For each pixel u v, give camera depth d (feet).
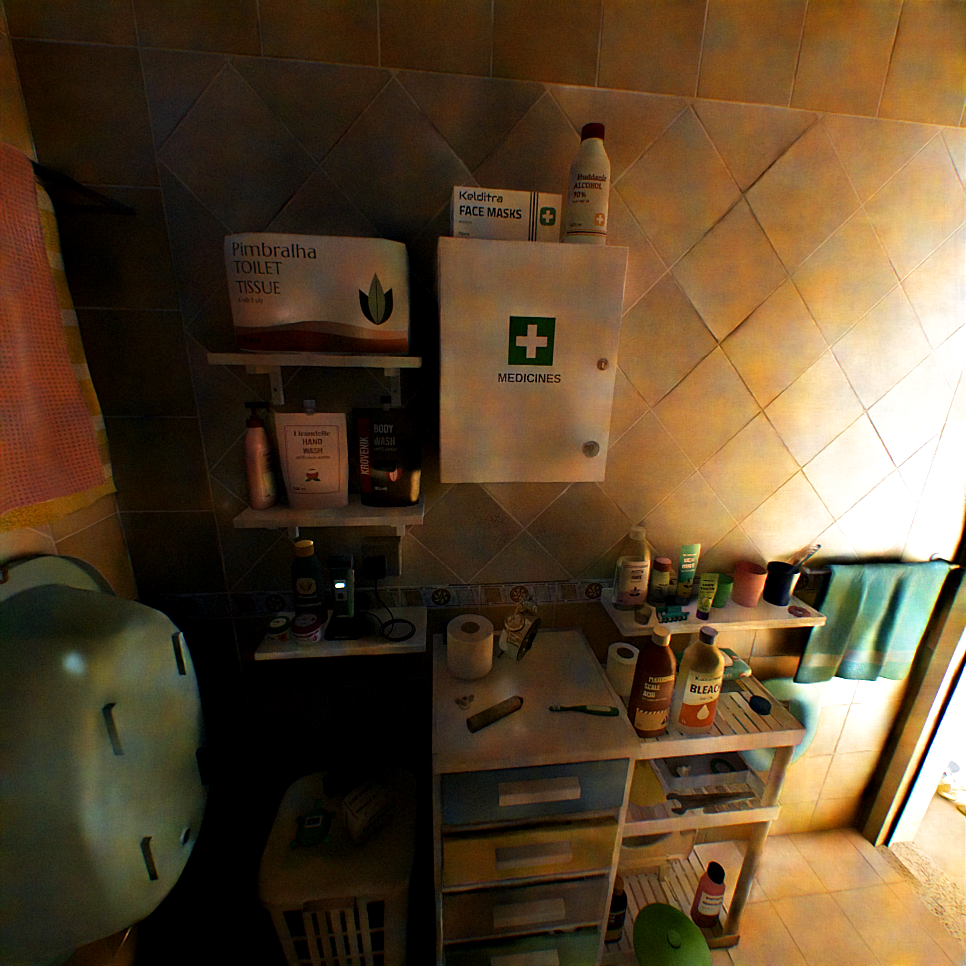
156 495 2.966
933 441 3.530
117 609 2.290
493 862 2.695
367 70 2.410
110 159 2.397
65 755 1.872
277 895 2.677
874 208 2.935
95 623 2.151
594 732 2.625
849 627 3.724
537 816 2.709
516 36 2.439
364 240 2.348
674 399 3.177
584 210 2.509
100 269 2.545
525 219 2.397
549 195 2.380
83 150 2.372
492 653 3.157
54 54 2.239
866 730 4.467
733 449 3.349
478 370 2.539
